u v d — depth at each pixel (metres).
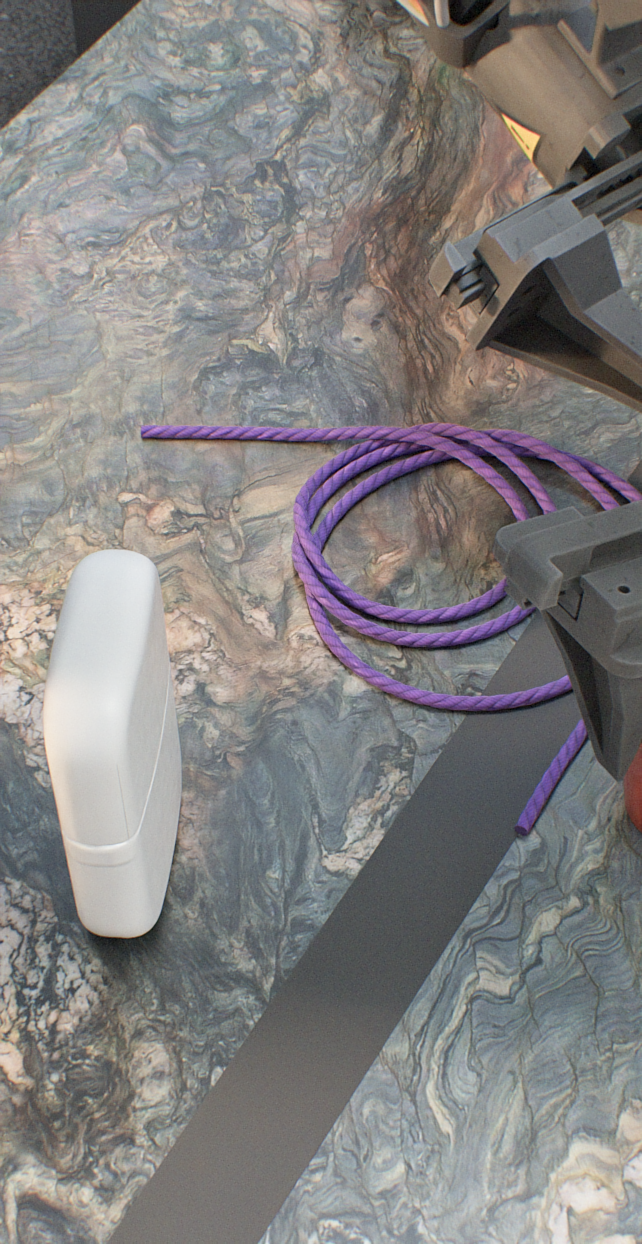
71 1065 0.640
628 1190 0.611
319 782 0.704
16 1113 0.631
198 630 0.747
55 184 0.904
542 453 0.788
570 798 0.698
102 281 0.864
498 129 0.921
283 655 0.739
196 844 0.690
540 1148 0.620
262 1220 0.608
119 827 0.614
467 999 0.652
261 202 0.894
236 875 0.682
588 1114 0.626
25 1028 0.649
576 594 0.569
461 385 0.821
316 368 0.829
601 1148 0.620
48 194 0.900
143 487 0.791
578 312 0.679
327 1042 0.643
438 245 0.874
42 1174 0.618
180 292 0.859
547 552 0.560
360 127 0.924
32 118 0.934
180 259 0.872
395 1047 0.642
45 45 2.207
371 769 0.707
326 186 0.899
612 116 0.684
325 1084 0.634
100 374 0.830
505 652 0.737
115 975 0.660
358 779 0.705
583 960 0.659
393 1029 0.645
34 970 0.662
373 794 0.701
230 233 0.882
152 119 0.931
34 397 0.823
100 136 0.925
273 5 0.983
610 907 0.671
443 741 0.714
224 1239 0.604
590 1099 0.629
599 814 0.694
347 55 0.958
